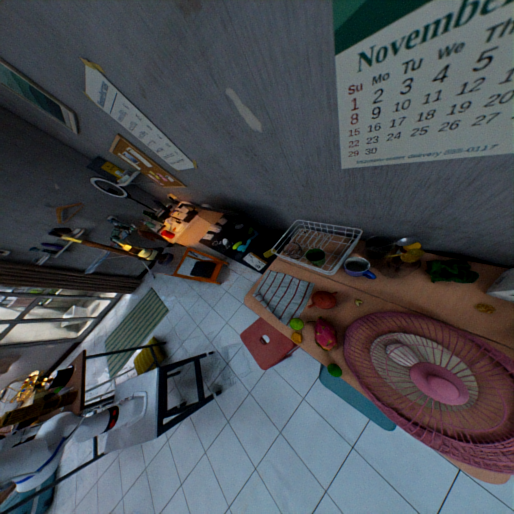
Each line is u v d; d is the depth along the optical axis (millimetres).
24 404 1075
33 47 458
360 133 282
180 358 1554
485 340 372
